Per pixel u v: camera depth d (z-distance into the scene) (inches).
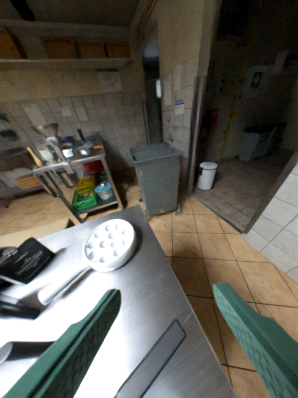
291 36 75.83
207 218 59.60
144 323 8.95
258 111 99.08
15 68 66.15
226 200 68.86
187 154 64.74
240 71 75.26
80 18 64.34
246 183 80.52
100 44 67.46
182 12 41.50
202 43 39.46
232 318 2.45
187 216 62.16
